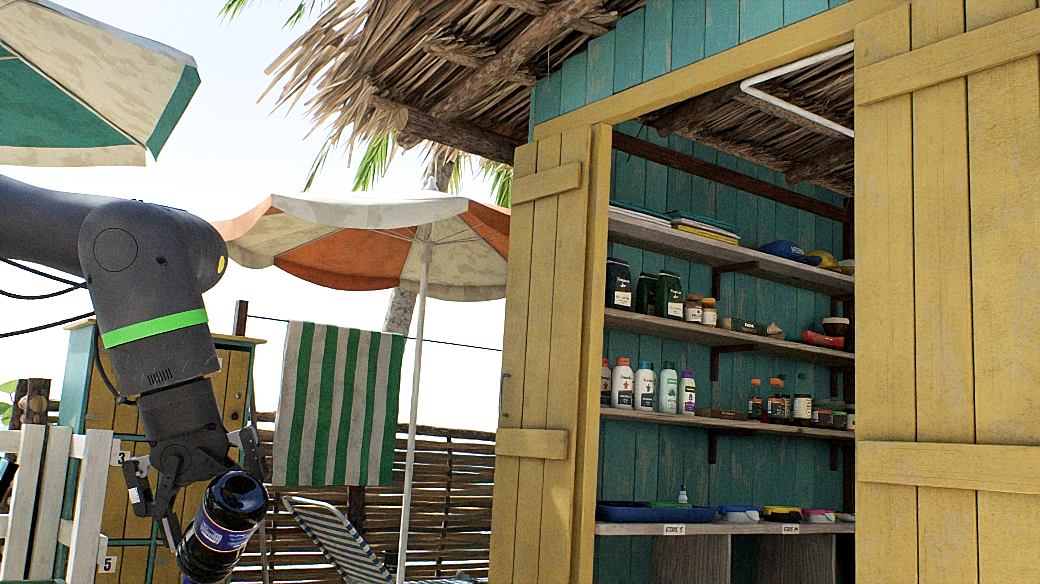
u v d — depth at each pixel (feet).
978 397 5.411
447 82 10.312
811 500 12.005
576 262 8.638
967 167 5.683
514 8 8.799
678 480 10.572
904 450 5.680
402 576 12.461
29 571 11.345
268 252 14.308
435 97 10.691
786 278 11.713
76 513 9.819
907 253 5.927
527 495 8.691
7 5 9.476
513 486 8.868
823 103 11.240
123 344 2.938
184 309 2.996
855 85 6.446
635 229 9.653
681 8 8.215
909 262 5.906
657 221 9.625
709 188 11.406
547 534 8.384
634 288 10.455
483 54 9.590
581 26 9.117
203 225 3.408
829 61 10.372
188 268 3.061
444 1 9.191
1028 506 5.094
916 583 5.561
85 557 9.686
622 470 10.069
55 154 12.508
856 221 6.277
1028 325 5.236
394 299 22.084
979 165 5.614
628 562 9.989
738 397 11.345
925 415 5.664
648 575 10.144
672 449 10.563
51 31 9.936
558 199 9.015
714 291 11.205
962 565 5.344
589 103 9.082
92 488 9.795
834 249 12.875
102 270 2.925
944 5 5.966
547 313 8.865
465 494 16.754
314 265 15.075
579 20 9.084
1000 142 5.527
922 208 5.884
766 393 11.674
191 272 3.075
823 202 12.699
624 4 9.243
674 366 9.809
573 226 8.751
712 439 10.887
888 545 5.741
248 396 12.770
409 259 15.408
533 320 9.019
